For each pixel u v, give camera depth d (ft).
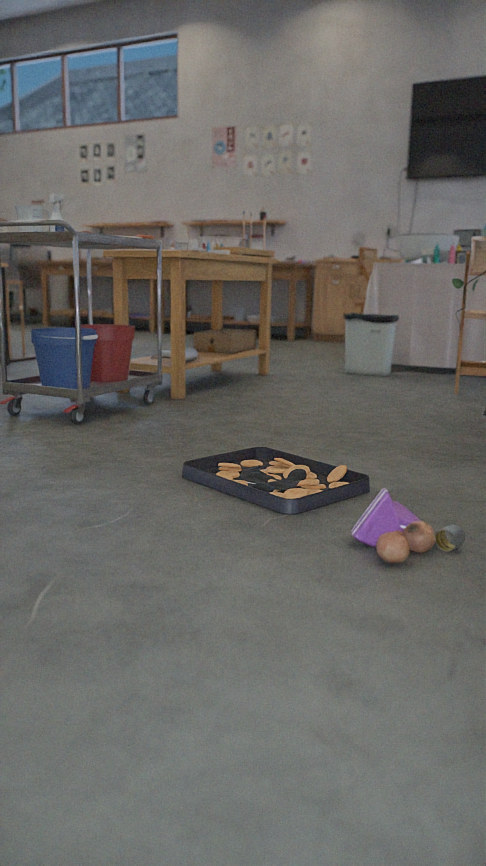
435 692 3.509
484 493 6.844
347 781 2.874
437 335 15.511
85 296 28.991
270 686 3.533
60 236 9.105
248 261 13.409
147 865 2.445
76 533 5.578
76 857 2.473
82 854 2.486
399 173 22.419
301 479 7.038
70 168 28.129
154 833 2.586
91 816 2.662
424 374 15.567
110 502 6.357
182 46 24.964
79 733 3.143
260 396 12.242
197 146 25.431
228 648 3.889
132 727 3.192
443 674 3.671
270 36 23.469
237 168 24.891
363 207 23.139
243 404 11.433
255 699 3.422
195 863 2.457
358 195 23.140
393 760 3.005
